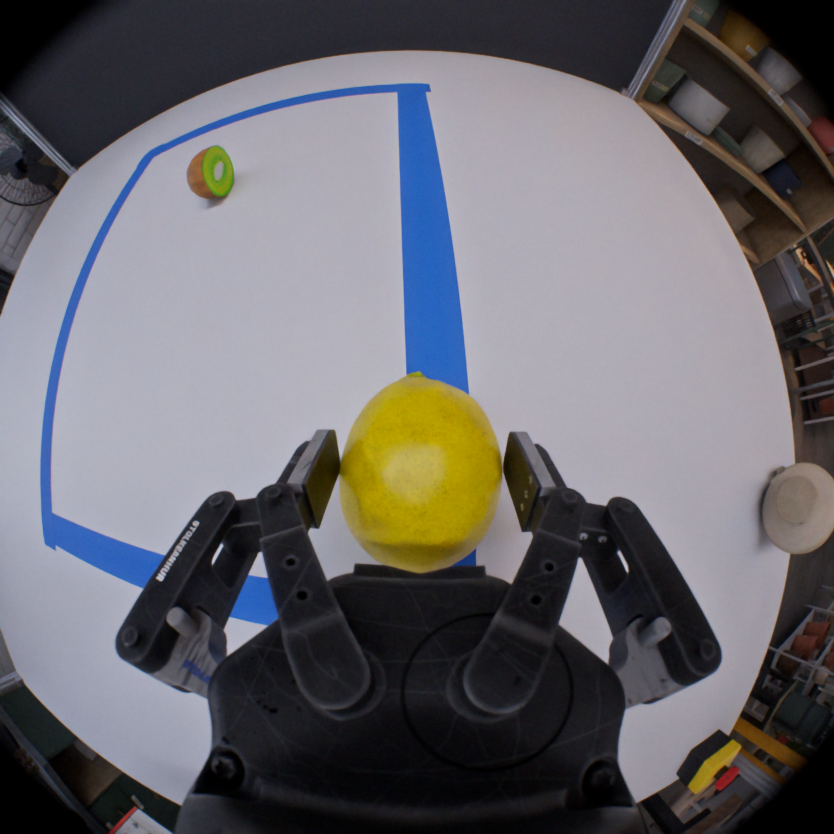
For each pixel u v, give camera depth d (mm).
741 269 211
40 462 167
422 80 250
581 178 216
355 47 266
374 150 217
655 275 199
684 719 128
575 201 210
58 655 125
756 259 662
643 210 213
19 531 151
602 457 175
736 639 142
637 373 184
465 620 50
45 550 152
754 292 206
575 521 70
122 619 148
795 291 530
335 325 187
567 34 194
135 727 121
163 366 183
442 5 180
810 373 1032
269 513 75
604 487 172
